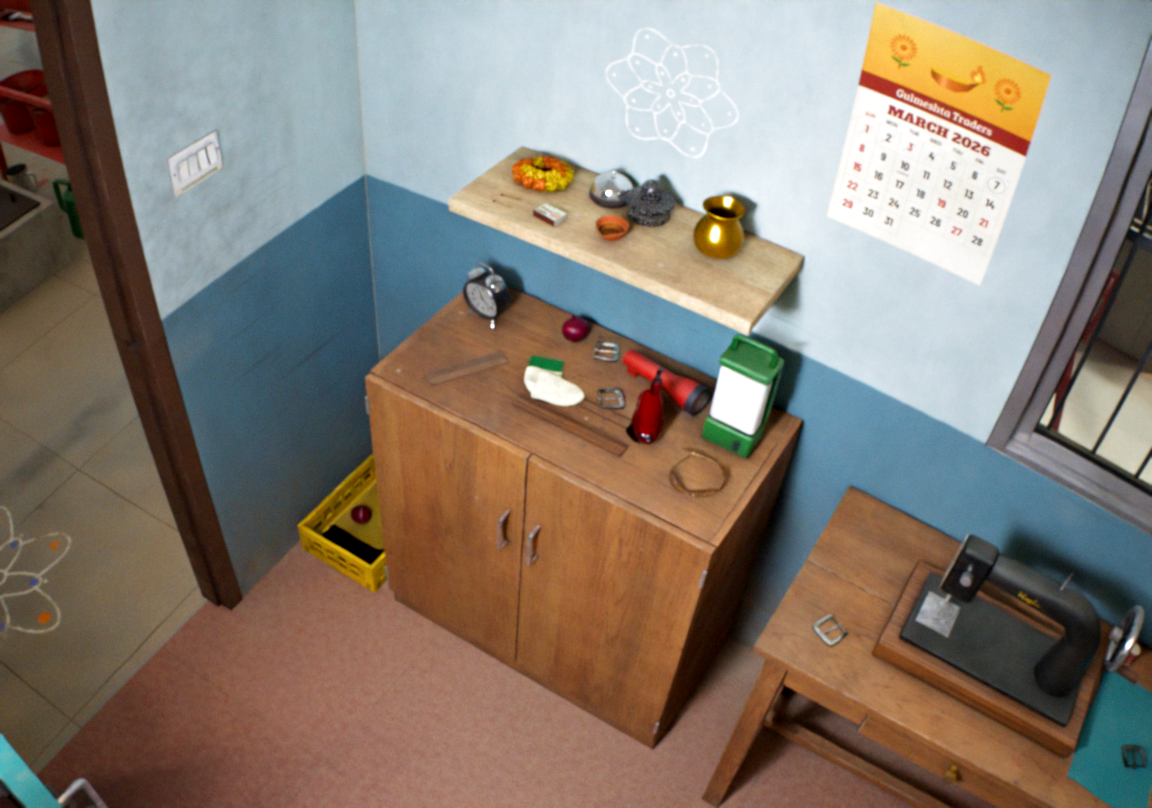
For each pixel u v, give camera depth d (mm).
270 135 1993
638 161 1881
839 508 2064
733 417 1939
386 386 2103
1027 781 1668
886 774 2309
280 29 1844
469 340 2192
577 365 2149
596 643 2294
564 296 2247
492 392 2093
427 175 2228
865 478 2081
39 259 3595
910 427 1921
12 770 957
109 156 1655
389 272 2538
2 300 3529
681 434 2031
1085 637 1589
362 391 2814
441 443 2119
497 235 2236
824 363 1949
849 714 1886
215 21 1690
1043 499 1823
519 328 2219
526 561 2162
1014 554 1957
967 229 1562
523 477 2032
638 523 1917
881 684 1802
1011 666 1753
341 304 2525
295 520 2833
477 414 2053
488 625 2534
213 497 2448
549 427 2034
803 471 2177
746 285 1739
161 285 1947
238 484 2515
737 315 1686
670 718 2506
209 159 1859
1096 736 1720
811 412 2053
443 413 2057
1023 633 1799
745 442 1958
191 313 2067
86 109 1554
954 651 1774
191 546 2567
